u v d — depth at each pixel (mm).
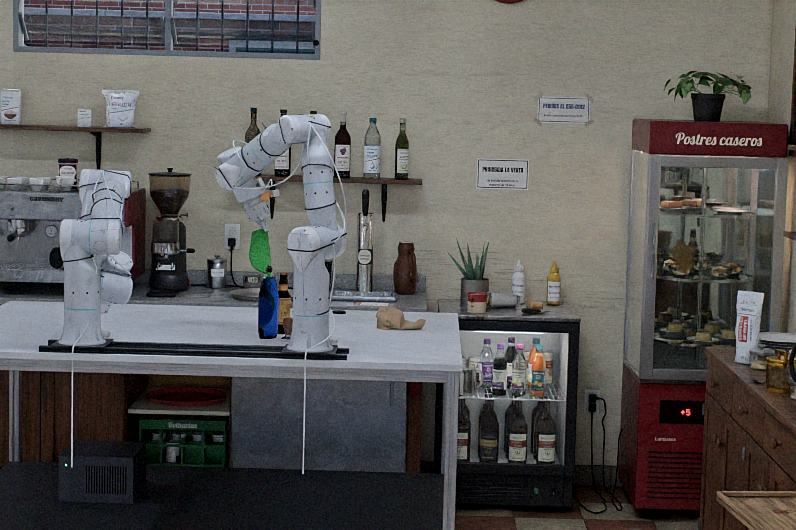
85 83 7637
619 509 7390
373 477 6877
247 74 7627
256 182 6146
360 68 7621
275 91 7634
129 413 7274
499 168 7662
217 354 5691
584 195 7674
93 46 12475
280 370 5689
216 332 6248
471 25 7597
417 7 7590
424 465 7800
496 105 7634
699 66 7609
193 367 5694
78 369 5704
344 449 7171
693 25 7590
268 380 7142
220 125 7652
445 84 7625
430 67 7618
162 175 7374
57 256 7193
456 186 7674
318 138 5743
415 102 7635
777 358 5424
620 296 7722
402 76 7623
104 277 5927
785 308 7168
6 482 6642
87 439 7207
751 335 5947
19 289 7397
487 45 7606
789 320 7089
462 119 7642
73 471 6344
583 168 7661
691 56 7604
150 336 6110
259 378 7141
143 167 7675
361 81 7627
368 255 7474
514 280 7551
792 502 4406
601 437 7792
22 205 7176
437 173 7668
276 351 5820
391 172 7669
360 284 7488
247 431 7166
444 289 7724
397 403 7148
